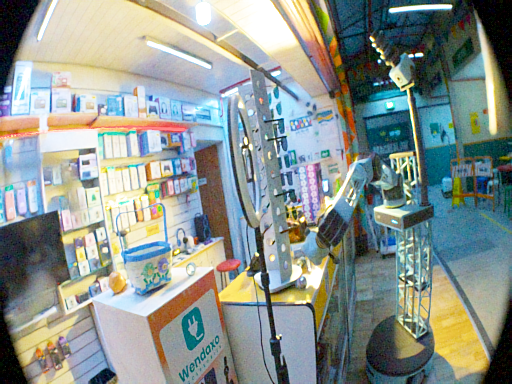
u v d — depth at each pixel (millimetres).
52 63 1530
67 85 1579
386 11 5557
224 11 1447
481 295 1645
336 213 780
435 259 2879
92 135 1913
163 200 2968
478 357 1070
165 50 2294
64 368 1397
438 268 2626
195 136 3665
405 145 10203
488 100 4363
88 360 1669
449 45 4278
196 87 3765
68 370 1438
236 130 492
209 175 4564
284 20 1717
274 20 1687
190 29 1566
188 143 3341
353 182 976
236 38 2630
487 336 1158
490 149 4571
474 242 2681
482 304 1527
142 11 1159
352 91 8651
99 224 2077
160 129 3013
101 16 1430
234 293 1035
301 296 869
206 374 786
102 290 1882
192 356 740
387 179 1214
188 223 3363
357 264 3787
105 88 2207
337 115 4055
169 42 2287
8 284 951
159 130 2995
